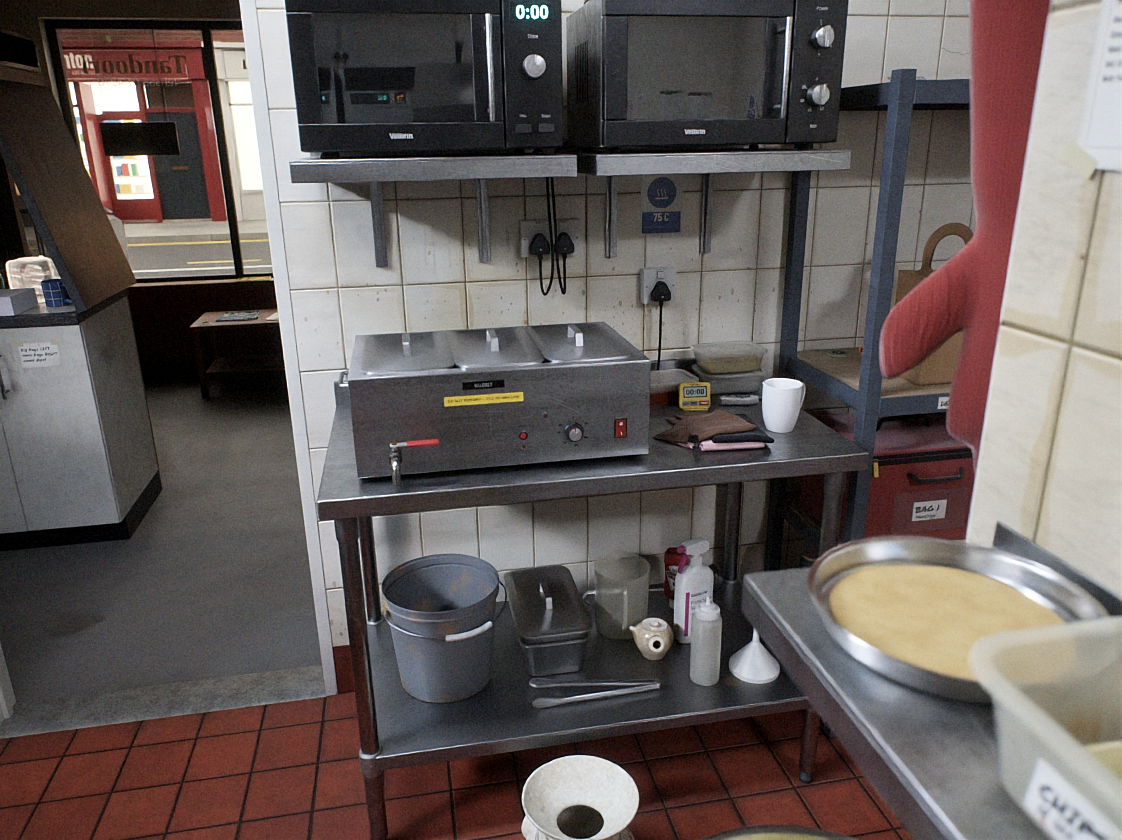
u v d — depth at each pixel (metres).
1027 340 0.570
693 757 2.091
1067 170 0.525
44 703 2.325
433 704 1.898
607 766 1.759
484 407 1.582
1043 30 0.566
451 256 2.033
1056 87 0.529
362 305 2.030
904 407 1.875
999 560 0.560
